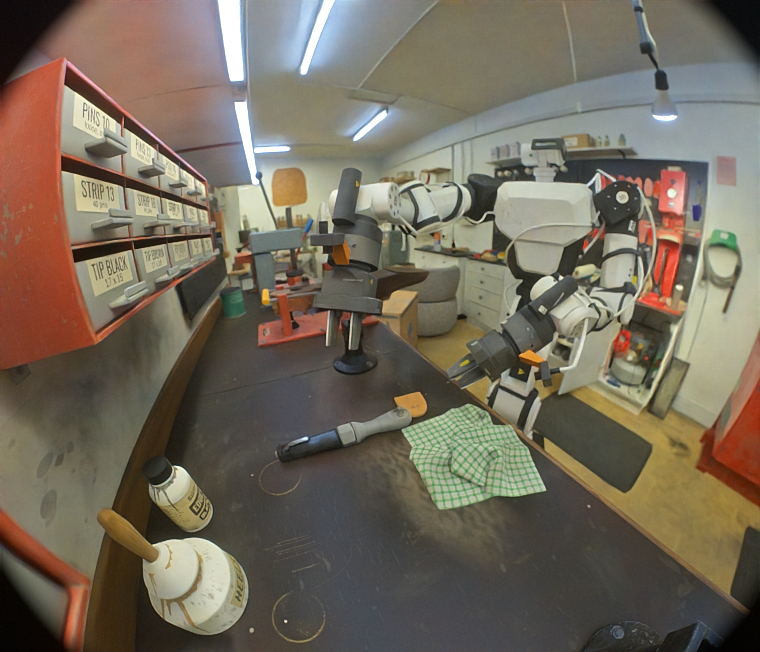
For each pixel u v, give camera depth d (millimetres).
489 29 1042
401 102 2398
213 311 1033
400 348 785
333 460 407
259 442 434
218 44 211
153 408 395
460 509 315
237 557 232
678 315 1086
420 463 378
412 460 396
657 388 1541
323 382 625
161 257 276
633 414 1468
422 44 1305
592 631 123
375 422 451
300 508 317
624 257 488
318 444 406
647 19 456
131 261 196
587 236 1930
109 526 101
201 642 119
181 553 156
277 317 1069
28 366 125
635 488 943
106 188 140
